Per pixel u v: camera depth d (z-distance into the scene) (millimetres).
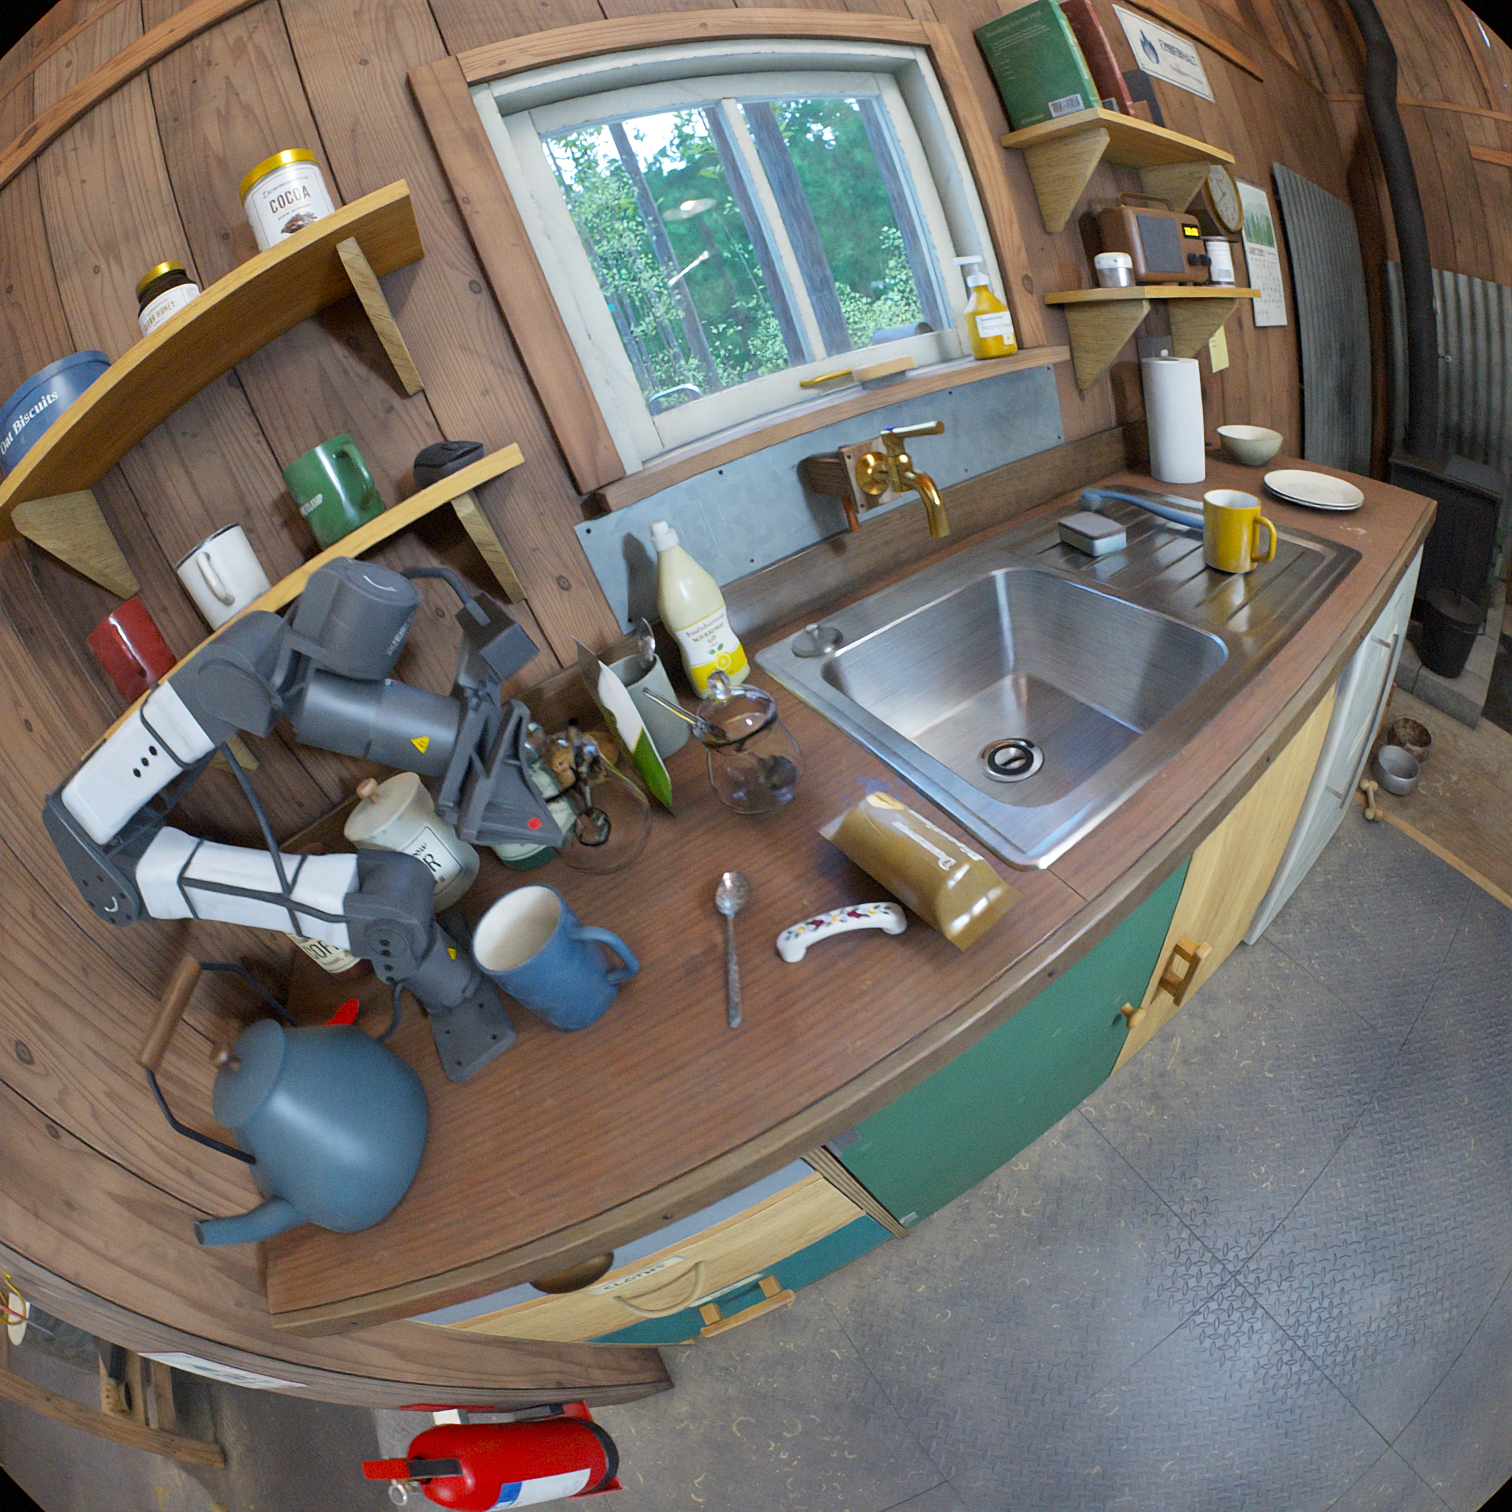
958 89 502
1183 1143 810
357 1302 259
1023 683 849
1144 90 452
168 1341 150
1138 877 371
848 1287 830
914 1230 884
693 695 768
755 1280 633
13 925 230
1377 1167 554
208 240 298
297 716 304
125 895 289
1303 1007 875
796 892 469
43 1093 190
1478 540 928
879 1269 843
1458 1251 307
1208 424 1066
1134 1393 490
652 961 458
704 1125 339
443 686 690
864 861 425
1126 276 635
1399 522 572
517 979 372
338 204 358
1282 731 411
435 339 498
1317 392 1175
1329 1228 533
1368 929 903
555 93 400
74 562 332
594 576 713
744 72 470
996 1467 469
